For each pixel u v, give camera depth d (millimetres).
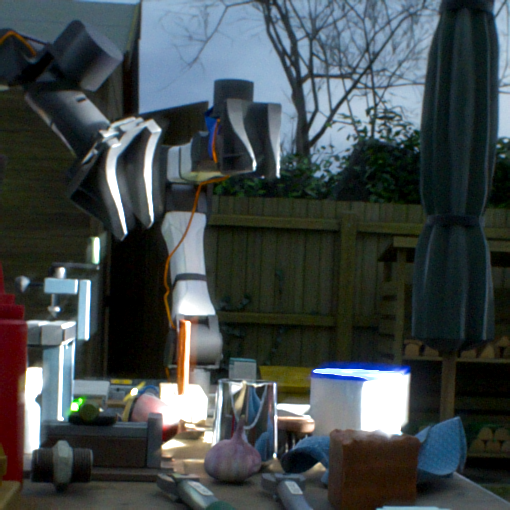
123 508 1090
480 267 3573
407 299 9138
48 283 1668
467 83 3530
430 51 3634
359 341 9123
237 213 8996
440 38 3568
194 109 5448
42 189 5227
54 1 6656
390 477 1122
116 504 1110
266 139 1715
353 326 9111
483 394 9222
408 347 8475
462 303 3557
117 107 6746
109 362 6054
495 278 9188
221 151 1717
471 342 3595
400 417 8991
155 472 1260
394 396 1501
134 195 1572
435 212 3600
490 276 3645
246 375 3637
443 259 3583
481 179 3560
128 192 1576
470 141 3552
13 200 5220
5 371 1112
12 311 1116
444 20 3571
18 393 1123
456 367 9009
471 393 9217
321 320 9040
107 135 1487
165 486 1157
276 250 9036
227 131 1712
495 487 7585
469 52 3540
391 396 1495
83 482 1166
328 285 9079
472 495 1252
